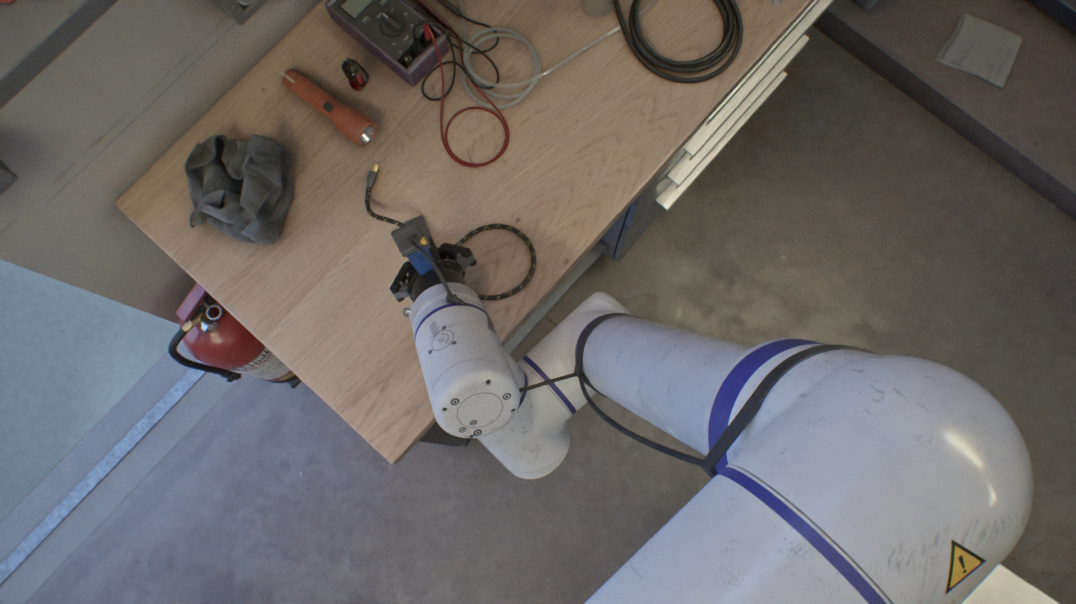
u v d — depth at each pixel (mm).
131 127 1081
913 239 2054
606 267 2052
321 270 1131
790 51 1584
